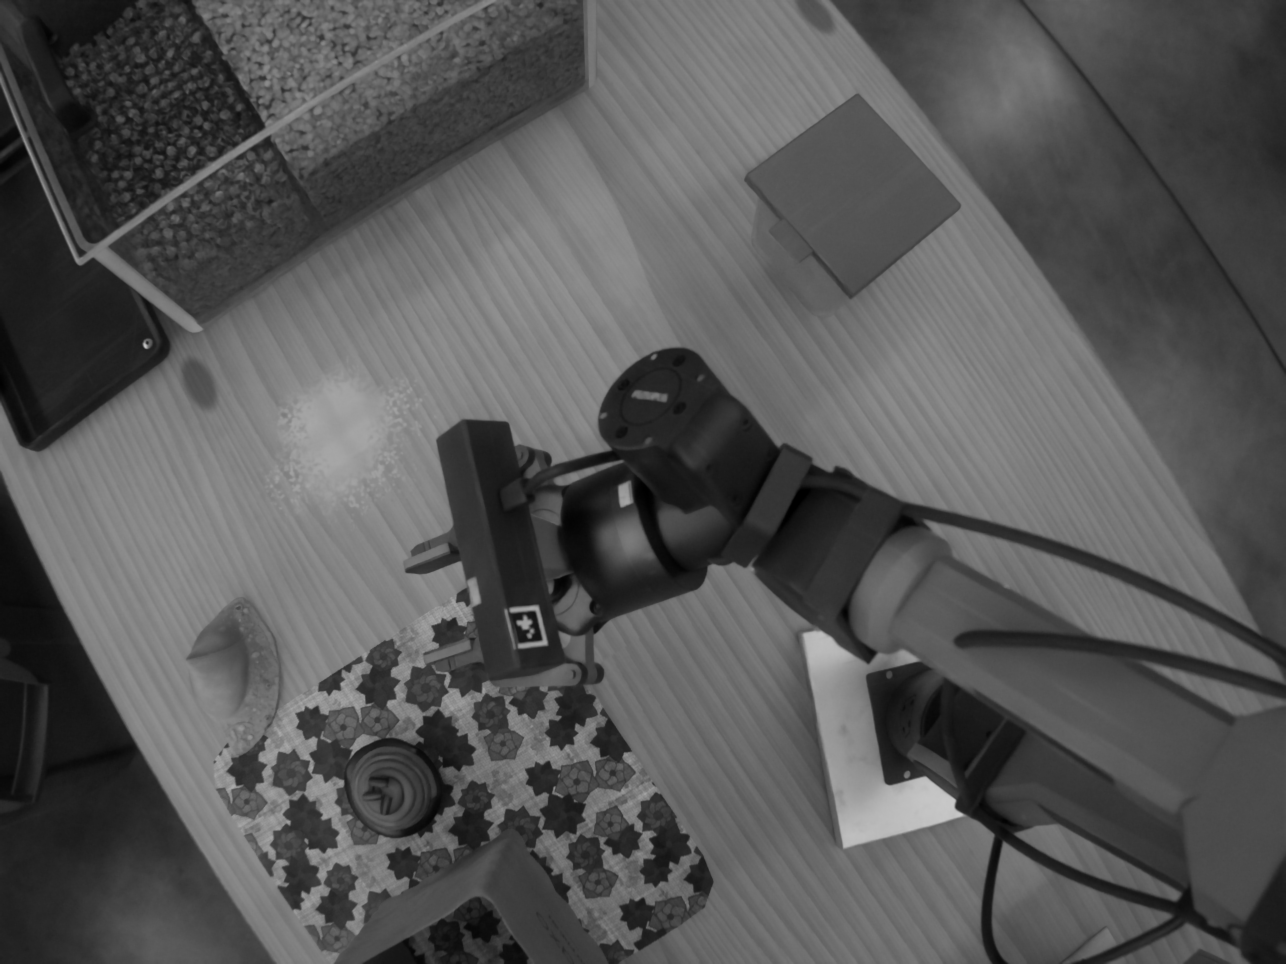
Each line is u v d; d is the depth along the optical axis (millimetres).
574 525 548
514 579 510
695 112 785
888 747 694
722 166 779
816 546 461
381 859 699
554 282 764
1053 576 734
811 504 476
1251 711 717
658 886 698
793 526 475
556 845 702
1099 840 460
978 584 421
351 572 731
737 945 693
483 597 512
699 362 491
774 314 761
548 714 716
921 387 754
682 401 482
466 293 762
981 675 400
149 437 745
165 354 744
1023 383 755
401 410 749
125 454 743
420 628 725
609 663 723
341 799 706
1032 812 511
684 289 763
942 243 771
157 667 719
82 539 733
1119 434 750
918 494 742
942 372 756
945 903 697
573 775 710
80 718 1266
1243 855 302
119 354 750
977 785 526
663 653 724
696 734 716
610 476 553
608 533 538
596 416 749
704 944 693
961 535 738
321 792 706
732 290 764
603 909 696
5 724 1053
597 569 543
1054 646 375
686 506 525
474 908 695
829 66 793
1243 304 1652
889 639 444
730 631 727
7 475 739
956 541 737
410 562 631
